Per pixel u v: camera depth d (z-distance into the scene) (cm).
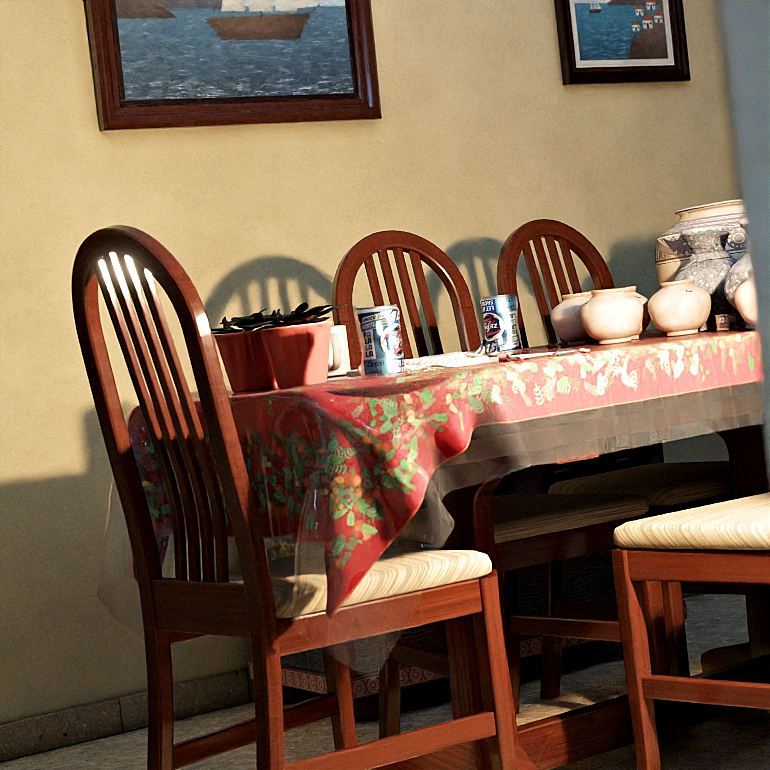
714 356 293.9
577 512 339.5
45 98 412.4
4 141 406.7
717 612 481.2
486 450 264.8
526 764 300.7
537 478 393.2
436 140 470.9
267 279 442.1
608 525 344.4
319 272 450.2
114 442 287.3
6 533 403.6
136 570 291.9
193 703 425.8
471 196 476.3
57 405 411.3
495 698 289.9
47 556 408.6
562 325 365.0
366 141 459.1
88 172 417.5
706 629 458.9
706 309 345.1
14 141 408.0
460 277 383.6
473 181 476.9
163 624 288.9
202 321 263.9
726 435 364.7
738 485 363.6
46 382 410.0
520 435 284.4
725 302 352.2
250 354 309.3
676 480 363.9
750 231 85.3
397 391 264.8
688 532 293.5
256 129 441.9
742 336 297.9
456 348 472.0
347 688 321.7
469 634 316.1
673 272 374.5
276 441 274.5
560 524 337.2
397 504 262.3
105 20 417.5
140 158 424.8
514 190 484.1
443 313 470.1
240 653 434.3
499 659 290.6
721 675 349.8
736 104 85.2
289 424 269.1
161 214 427.2
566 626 368.5
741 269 327.6
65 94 415.1
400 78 465.5
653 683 302.7
